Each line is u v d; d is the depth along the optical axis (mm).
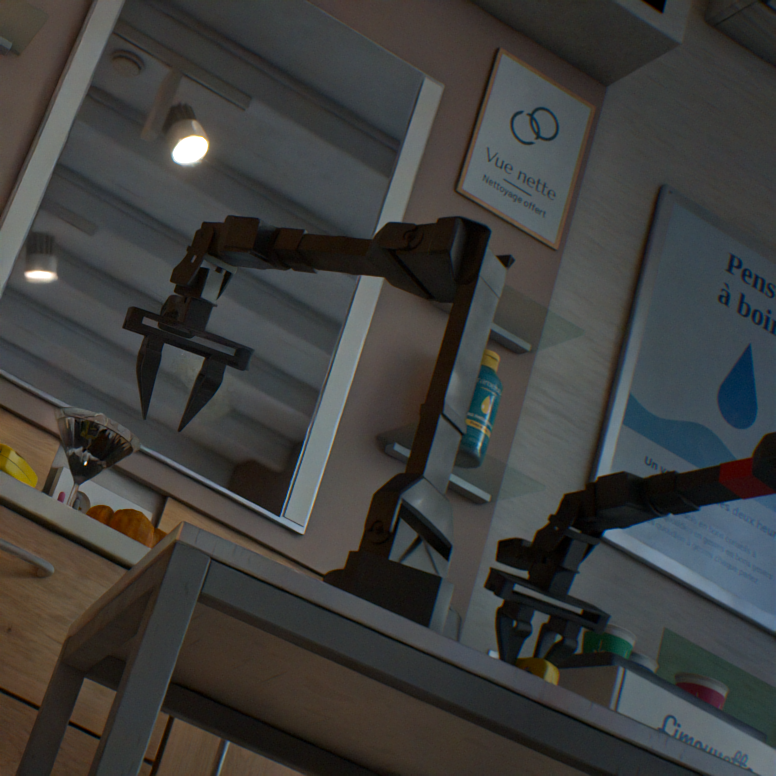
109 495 2122
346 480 2248
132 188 2234
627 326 2523
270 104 2352
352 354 2289
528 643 2313
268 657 1249
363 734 1358
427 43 2499
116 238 2205
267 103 2350
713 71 2734
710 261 2603
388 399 2307
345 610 1063
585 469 2427
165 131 2276
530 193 2487
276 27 2391
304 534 2203
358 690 1229
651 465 2455
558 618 1763
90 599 1574
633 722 1064
